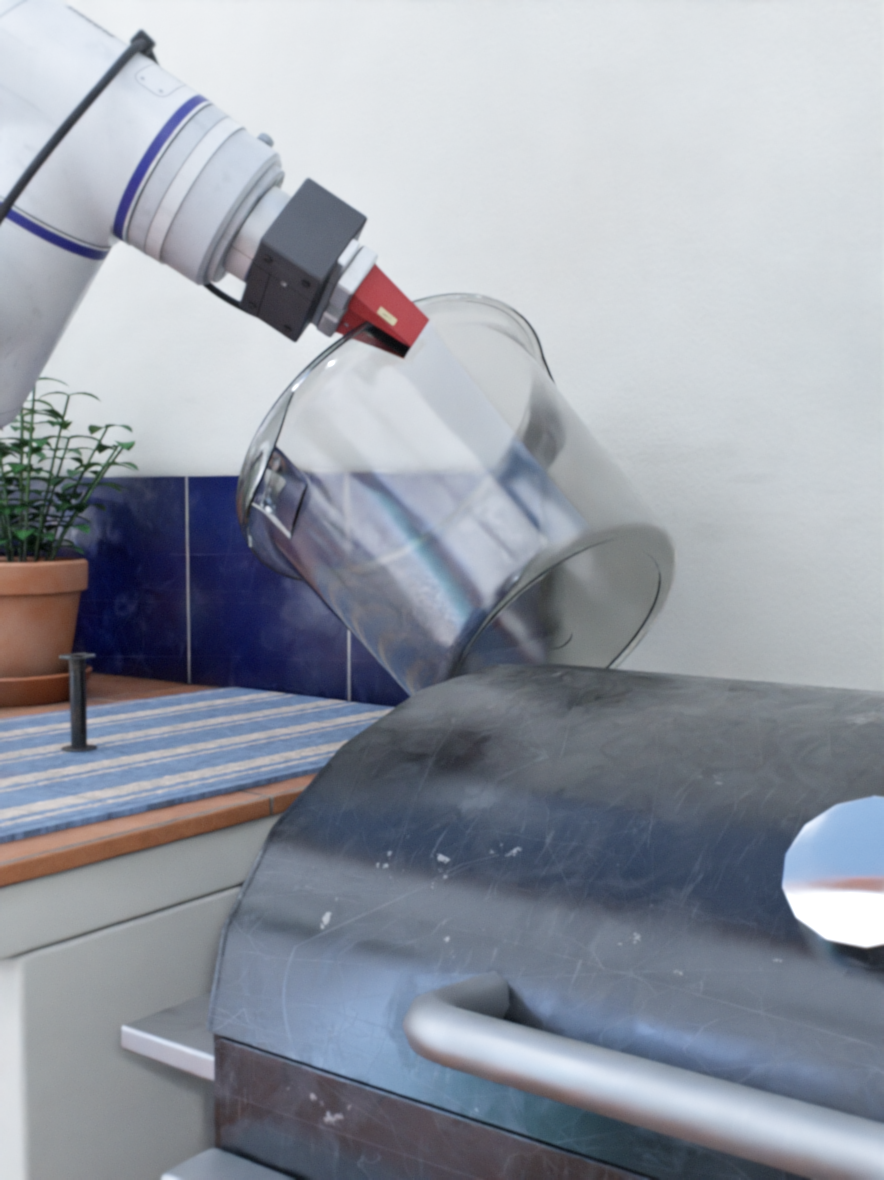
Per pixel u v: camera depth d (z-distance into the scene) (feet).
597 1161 1.569
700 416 3.289
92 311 4.570
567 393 3.504
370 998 1.789
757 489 3.213
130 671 4.507
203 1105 2.640
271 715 3.652
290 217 2.664
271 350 4.102
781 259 3.148
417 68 3.727
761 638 3.228
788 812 1.713
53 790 2.735
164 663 4.408
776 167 3.143
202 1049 2.050
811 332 3.116
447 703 2.234
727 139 3.210
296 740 3.287
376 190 3.833
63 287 2.768
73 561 3.987
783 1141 1.237
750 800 1.755
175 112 2.628
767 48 3.140
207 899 2.629
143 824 2.508
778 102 3.132
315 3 3.927
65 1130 2.378
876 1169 1.186
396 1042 1.753
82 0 4.514
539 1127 1.615
